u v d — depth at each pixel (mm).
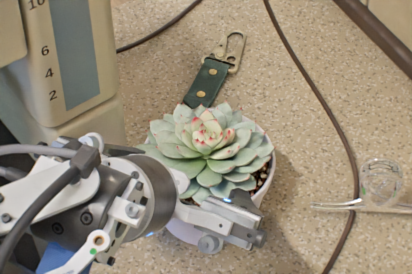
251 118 978
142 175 682
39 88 778
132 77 1014
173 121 887
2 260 576
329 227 898
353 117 977
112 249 643
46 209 612
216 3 1079
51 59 760
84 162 615
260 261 877
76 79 790
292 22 1059
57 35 748
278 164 943
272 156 865
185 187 732
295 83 1006
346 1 1050
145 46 1041
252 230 729
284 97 995
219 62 1014
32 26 731
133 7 1077
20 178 666
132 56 1033
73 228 625
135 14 1071
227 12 1070
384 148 953
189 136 843
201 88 994
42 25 733
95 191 616
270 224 901
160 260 880
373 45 1037
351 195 920
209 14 1069
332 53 1031
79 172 615
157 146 832
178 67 1022
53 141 773
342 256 879
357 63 1021
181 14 1063
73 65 778
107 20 772
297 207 912
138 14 1071
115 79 820
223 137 842
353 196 915
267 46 1038
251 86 1004
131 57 1032
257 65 1022
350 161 937
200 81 1000
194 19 1064
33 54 751
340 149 953
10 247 577
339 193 921
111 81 817
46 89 779
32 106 803
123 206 625
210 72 1006
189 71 1018
